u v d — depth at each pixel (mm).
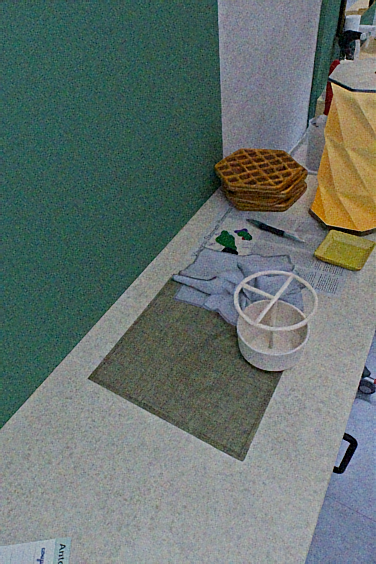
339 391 520
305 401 515
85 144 519
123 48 528
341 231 745
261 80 1011
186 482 460
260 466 463
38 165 464
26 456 508
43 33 419
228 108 895
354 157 651
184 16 622
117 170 591
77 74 474
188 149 755
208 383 552
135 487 464
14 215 455
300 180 827
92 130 523
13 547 432
